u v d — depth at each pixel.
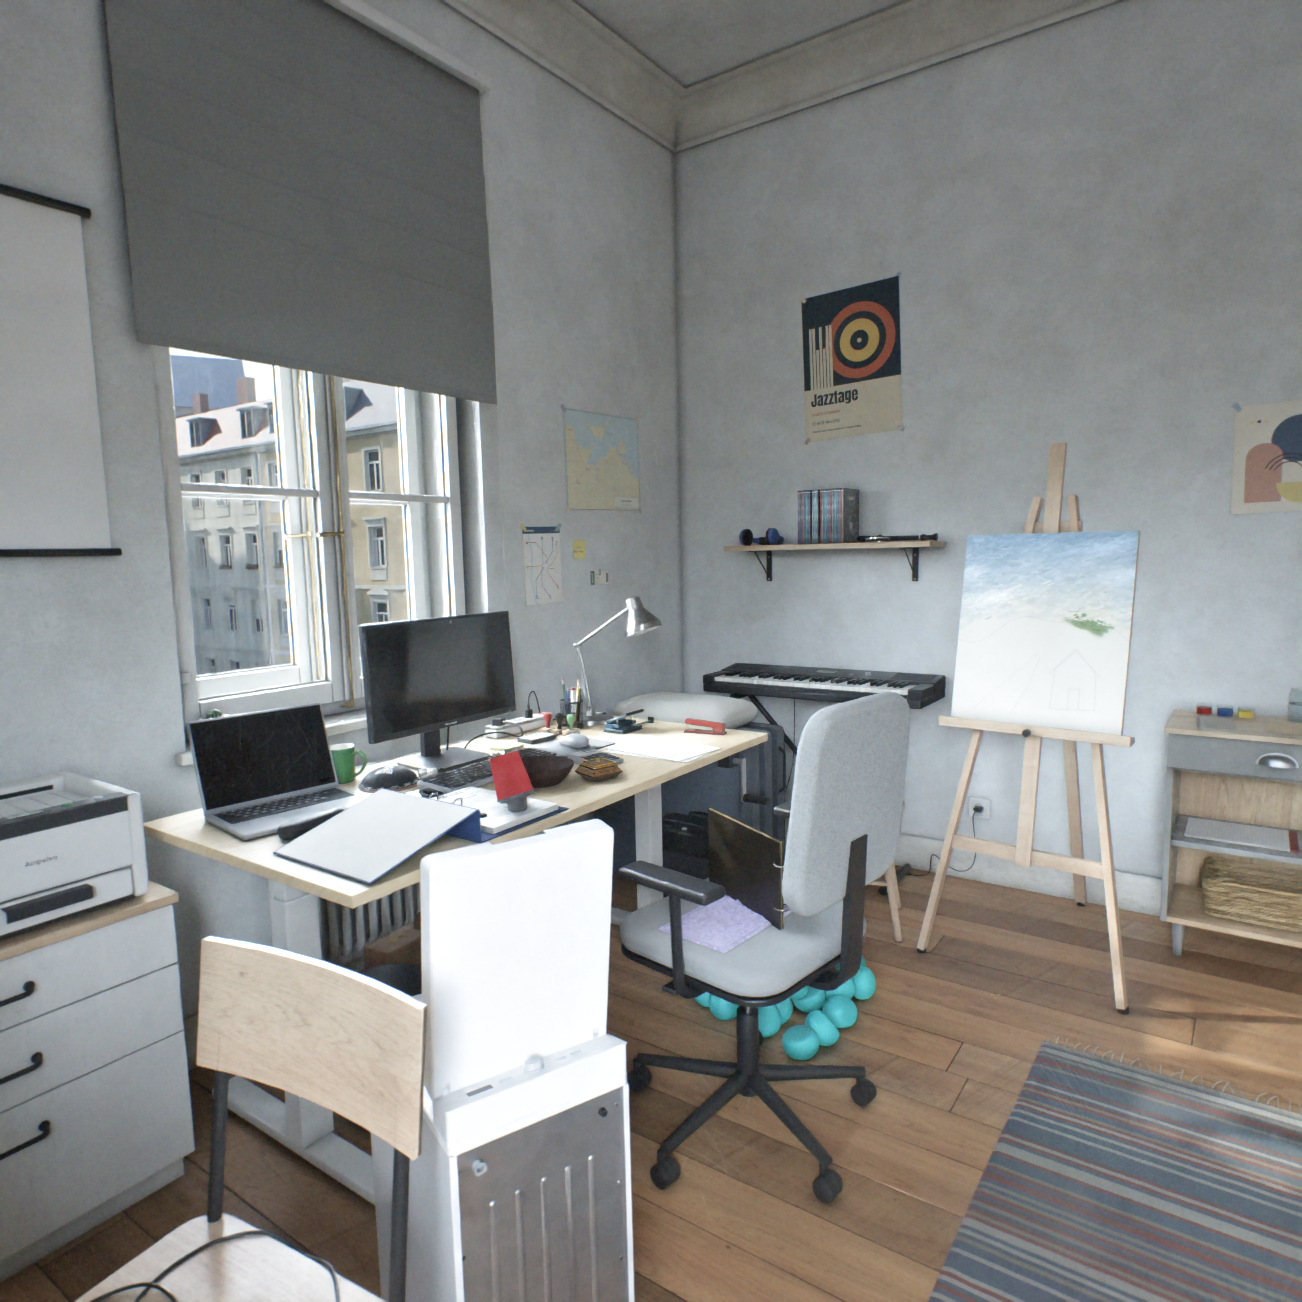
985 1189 1.794
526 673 3.287
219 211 2.221
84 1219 1.736
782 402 3.741
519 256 3.151
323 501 2.630
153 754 2.184
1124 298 2.968
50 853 1.618
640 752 2.586
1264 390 2.773
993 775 3.393
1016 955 2.825
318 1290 1.050
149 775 2.178
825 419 3.635
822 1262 1.627
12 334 1.886
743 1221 1.731
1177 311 2.885
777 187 3.650
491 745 2.745
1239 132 2.740
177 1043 1.813
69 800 1.806
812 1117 2.043
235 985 1.151
